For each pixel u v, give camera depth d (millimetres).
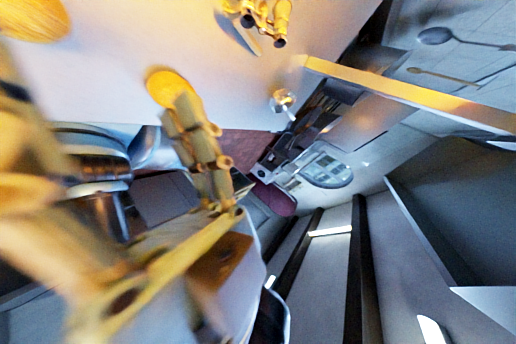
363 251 1302
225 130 1550
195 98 73
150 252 54
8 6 79
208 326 51
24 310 1580
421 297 827
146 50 146
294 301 1401
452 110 211
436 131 1451
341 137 1170
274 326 93
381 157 2101
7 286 623
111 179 351
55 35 100
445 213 893
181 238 60
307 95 459
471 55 438
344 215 2385
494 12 312
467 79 545
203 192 101
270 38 216
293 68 306
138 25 129
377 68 450
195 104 73
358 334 763
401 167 1529
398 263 1089
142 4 120
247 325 67
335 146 1235
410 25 433
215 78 218
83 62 128
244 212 92
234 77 236
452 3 331
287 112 474
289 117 525
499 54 396
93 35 119
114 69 144
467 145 1177
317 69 304
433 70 583
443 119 1050
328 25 262
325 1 218
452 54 466
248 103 315
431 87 710
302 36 248
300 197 3625
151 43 144
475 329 619
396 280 991
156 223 1010
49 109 140
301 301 1347
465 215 801
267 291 111
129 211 1116
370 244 1431
